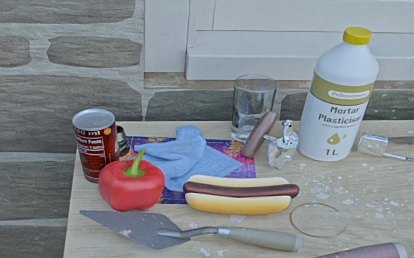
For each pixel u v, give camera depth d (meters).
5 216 1.185
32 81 0.950
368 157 0.922
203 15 1.040
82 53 0.920
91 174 0.812
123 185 0.733
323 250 0.747
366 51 0.790
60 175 1.113
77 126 0.753
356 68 0.785
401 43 1.070
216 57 0.987
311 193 0.840
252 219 0.787
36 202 1.163
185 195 0.770
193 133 0.938
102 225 0.760
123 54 0.928
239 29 1.069
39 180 1.117
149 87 0.991
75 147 1.064
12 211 1.176
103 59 0.932
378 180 0.874
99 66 0.941
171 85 1.000
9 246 1.255
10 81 0.946
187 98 1.004
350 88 0.799
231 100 1.016
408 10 1.072
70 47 0.910
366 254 0.653
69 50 0.914
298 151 0.924
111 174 0.747
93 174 0.811
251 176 0.860
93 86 0.968
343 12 1.063
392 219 0.804
